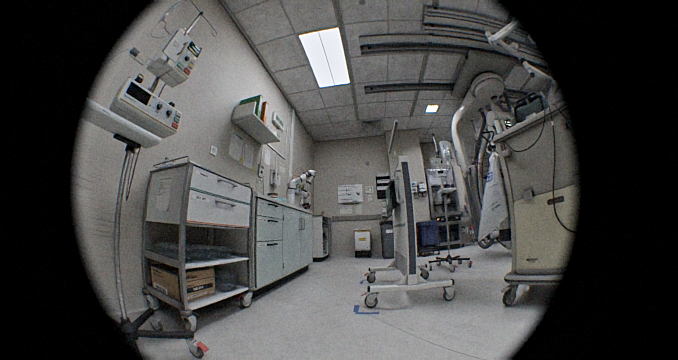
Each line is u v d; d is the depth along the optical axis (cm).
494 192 98.1
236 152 197.2
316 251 357.9
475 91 229.9
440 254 331.4
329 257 417.1
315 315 112.8
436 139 496.4
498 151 98.3
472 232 389.7
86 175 50.4
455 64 231.6
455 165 485.0
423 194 412.5
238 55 191.6
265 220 163.2
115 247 42.0
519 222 80.1
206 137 152.9
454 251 340.2
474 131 324.4
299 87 312.3
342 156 498.1
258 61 239.3
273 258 169.7
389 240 364.6
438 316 90.2
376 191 458.2
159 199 87.0
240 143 204.6
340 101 353.8
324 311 119.8
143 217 89.8
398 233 168.3
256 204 153.9
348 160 492.0
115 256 41.2
